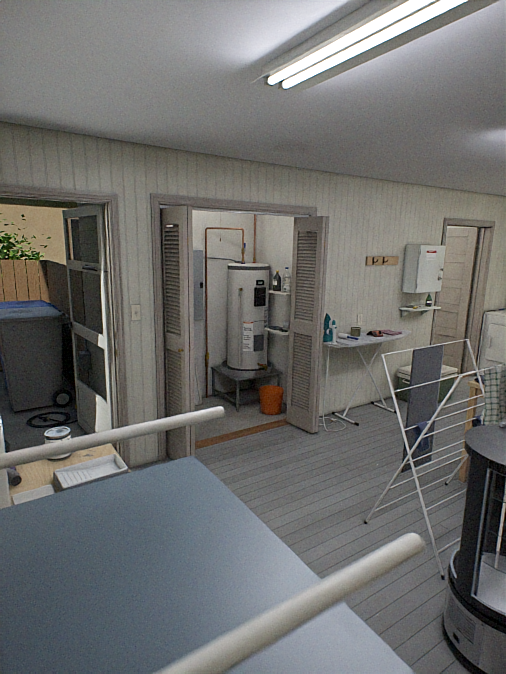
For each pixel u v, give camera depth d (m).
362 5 1.258
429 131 2.581
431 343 5.356
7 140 2.587
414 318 5.097
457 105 2.115
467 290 5.915
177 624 0.554
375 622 2.065
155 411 3.447
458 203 5.148
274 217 4.661
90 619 0.561
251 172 3.529
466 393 5.320
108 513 0.775
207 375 4.935
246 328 4.613
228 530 0.733
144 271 3.185
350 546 2.571
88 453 2.067
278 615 0.368
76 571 0.640
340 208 4.136
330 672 0.498
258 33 1.427
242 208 3.536
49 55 1.638
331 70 1.575
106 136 2.837
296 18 1.332
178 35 1.452
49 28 1.434
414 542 0.463
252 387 5.338
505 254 5.944
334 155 3.277
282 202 3.753
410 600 2.197
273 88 1.912
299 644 0.530
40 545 0.693
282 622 0.365
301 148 3.059
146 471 0.917
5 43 1.555
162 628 0.549
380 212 4.449
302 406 4.130
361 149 3.066
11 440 3.858
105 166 2.907
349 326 4.510
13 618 0.562
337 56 1.462
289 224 4.458
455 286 6.050
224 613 0.571
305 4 1.256
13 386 4.363
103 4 1.282
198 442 3.865
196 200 3.290
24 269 5.755
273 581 0.626
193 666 0.324
